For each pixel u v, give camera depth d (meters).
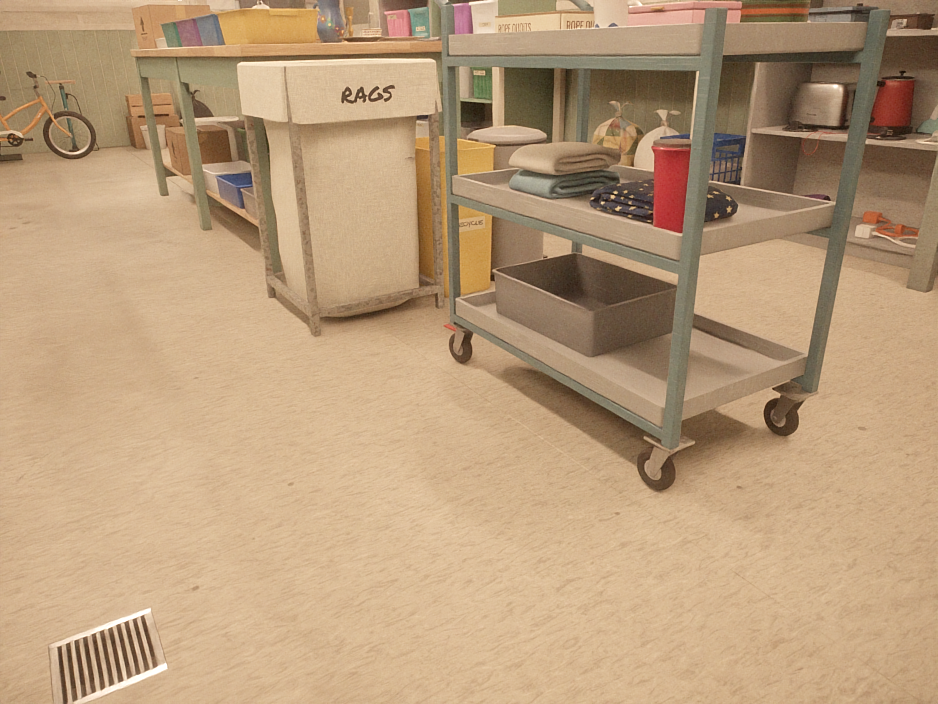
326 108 2.034
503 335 1.771
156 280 2.852
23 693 1.017
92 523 1.382
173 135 4.014
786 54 1.431
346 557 1.275
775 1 1.217
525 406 1.794
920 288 2.537
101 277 2.906
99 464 1.581
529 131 2.601
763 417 1.718
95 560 1.281
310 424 1.730
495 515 1.380
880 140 2.772
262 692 1.010
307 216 2.118
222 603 1.175
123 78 6.855
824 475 1.484
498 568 1.240
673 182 1.280
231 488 1.483
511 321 1.873
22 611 1.167
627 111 4.379
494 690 1.005
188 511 1.412
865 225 2.950
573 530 1.333
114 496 1.465
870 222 3.174
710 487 1.452
